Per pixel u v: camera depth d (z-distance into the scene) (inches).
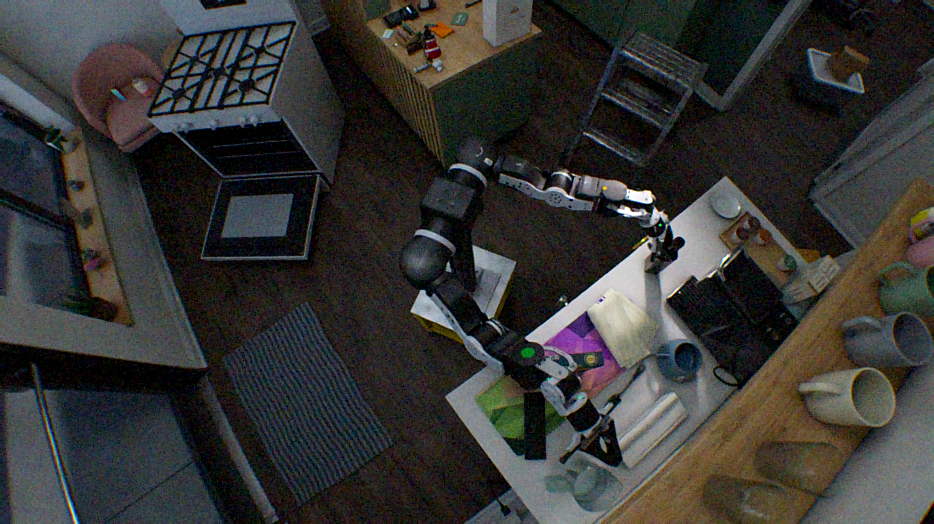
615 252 85.14
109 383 52.96
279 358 77.17
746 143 95.80
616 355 42.24
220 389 74.93
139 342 61.88
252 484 68.41
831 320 22.50
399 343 78.65
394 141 95.56
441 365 77.15
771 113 99.73
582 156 93.72
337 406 74.00
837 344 21.95
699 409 40.75
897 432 18.34
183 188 92.10
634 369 42.47
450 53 66.35
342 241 86.39
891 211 25.92
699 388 41.55
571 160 89.26
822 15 117.13
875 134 71.75
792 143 96.16
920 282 19.80
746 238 45.83
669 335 43.72
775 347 32.92
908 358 19.20
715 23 84.79
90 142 80.61
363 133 96.62
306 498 67.65
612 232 86.78
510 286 74.30
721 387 41.51
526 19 65.01
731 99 94.38
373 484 69.20
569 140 95.35
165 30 82.92
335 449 71.15
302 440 71.59
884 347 18.88
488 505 67.91
